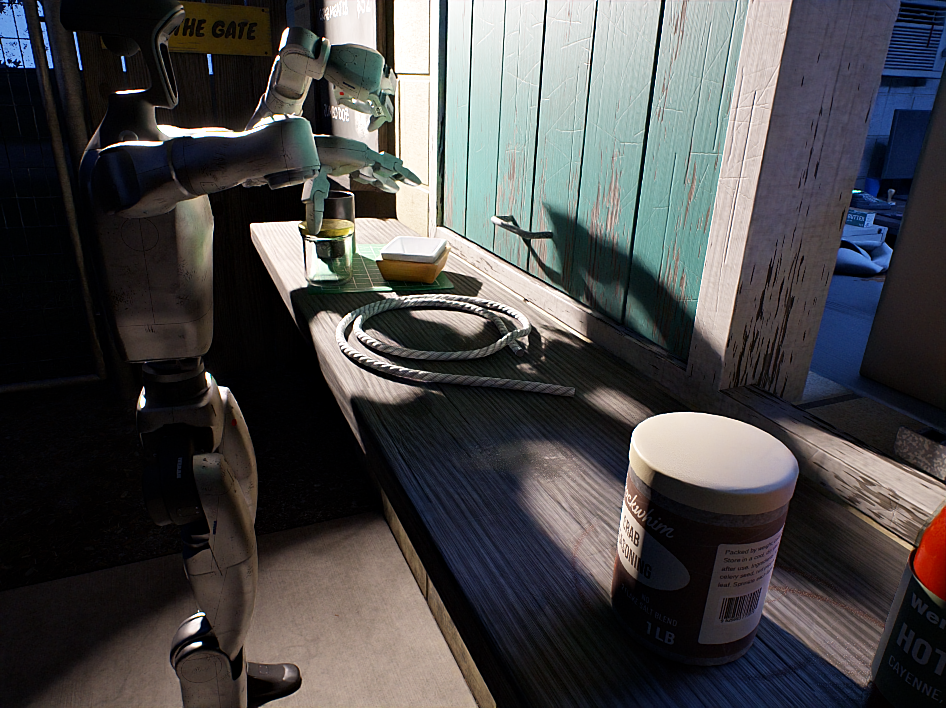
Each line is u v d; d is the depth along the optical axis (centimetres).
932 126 66.1
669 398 69.4
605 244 80.0
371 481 211.7
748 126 57.0
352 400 66.8
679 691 35.8
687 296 68.0
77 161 228.9
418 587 172.9
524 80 93.2
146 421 96.3
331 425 250.3
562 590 42.7
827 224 61.8
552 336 85.1
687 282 67.8
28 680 142.5
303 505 203.5
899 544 48.2
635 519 37.0
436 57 119.3
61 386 254.5
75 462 221.2
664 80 67.3
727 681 36.5
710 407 65.5
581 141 82.2
